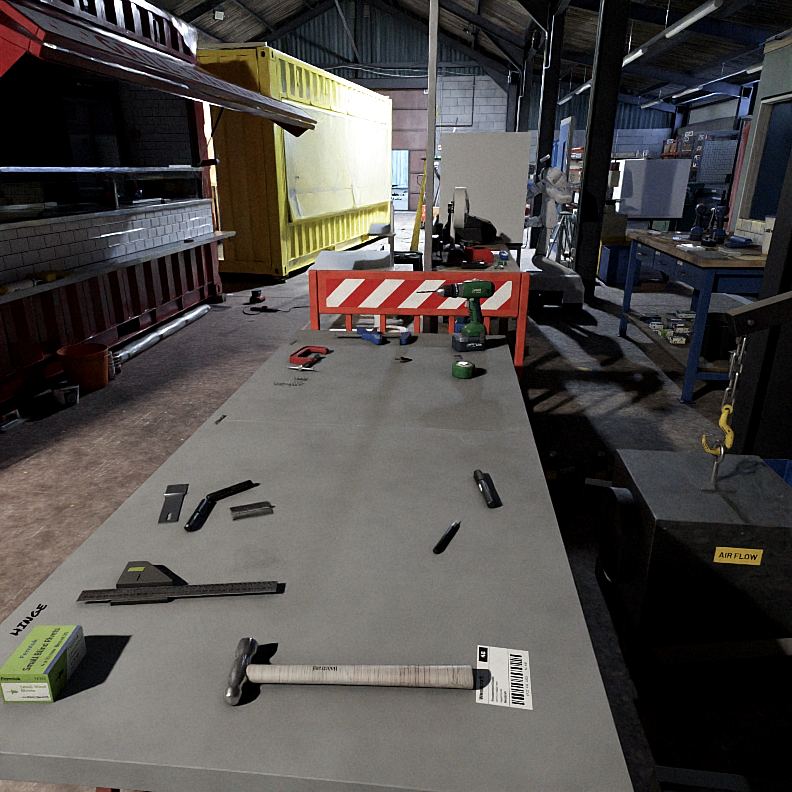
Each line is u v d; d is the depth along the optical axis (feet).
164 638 2.941
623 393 13.662
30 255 12.151
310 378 6.533
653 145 62.423
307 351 7.377
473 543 3.674
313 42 63.230
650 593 5.947
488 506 4.041
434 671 2.653
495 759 2.350
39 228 12.384
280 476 4.462
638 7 33.360
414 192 67.187
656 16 33.415
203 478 4.434
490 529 3.816
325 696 2.620
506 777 2.284
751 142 22.846
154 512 4.001
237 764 2.331
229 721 2.506
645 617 6.044
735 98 49.926
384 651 2.859
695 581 5.852
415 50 62.402
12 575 7.586
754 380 9.293
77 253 13.629
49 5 13.170
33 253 12.233
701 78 47.124
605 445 11.107
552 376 14.763
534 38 33.893
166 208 17.748
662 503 5.935
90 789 5.018
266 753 2.372
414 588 3.282
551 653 2.853
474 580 3.347
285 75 25.243
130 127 21.128
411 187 67.146
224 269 27.010
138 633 2.973
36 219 12.205
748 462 6.769
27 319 12.744
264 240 26.149
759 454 9.853
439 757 2.356
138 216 16.129
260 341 17.666
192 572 3.412
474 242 15.042
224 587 3.238
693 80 47.217
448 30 61.336
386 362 7.076
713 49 41.278
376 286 9.265
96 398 13.296
